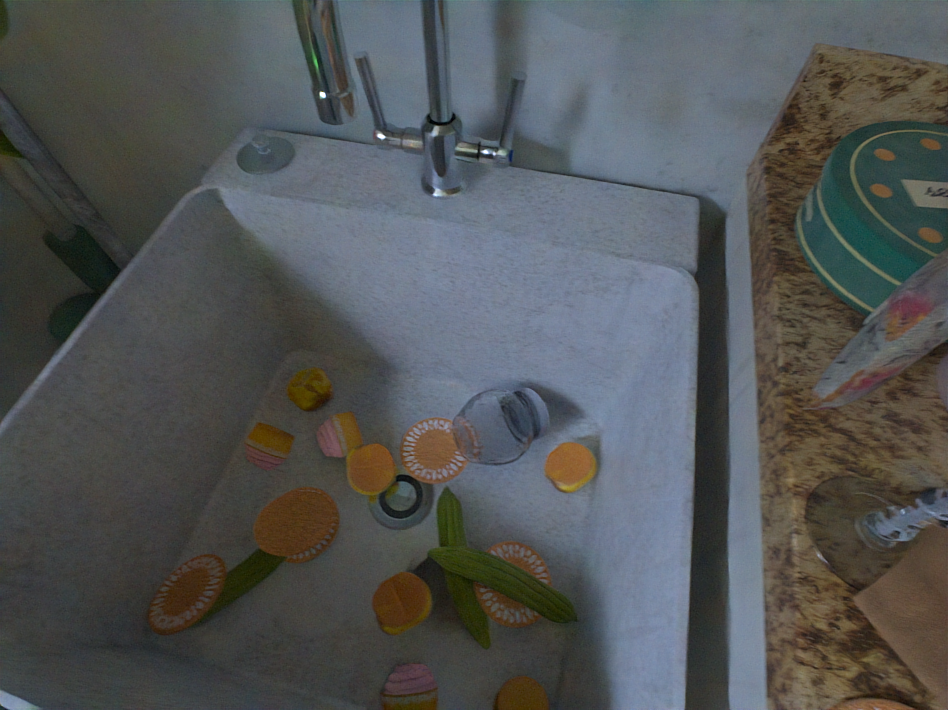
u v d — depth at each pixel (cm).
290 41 55.7
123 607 57.5
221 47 58.3
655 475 45.9
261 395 77.3
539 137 58.1
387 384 78.9
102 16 58.6
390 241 57.6
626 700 38.9
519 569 59.9
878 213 36.7
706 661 39.0
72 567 50.1
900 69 41.6
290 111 63.6
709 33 44.9
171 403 59.4
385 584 60.9
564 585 63.5
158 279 54.3
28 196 76.0
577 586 63.3
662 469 44.4
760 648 31.8
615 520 55.4
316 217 57.4
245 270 67.3
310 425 75.3
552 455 70.0
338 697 57.3
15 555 44.1
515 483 70.5
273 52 57.3
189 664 56.0
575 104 53.7
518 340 66.3
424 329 69.6
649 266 51.1
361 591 63.2
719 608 38.9
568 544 66.1
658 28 45.7
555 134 57.2
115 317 50.0
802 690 26.7
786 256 43.2
